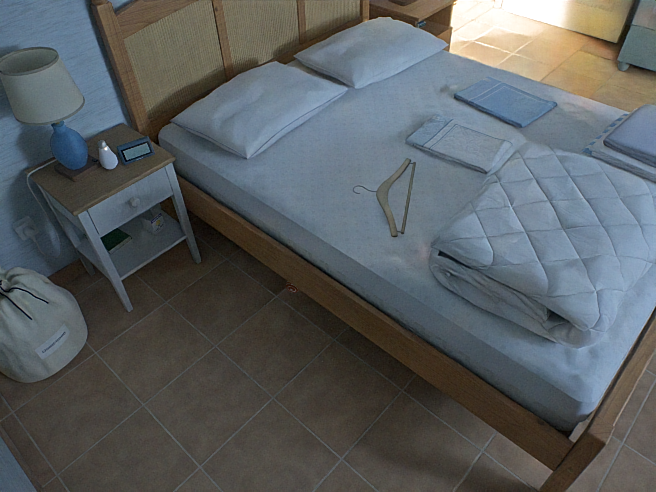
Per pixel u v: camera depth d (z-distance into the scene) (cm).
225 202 204.4
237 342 202.1
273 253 190.1
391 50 230.1
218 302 216.4
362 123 210.9
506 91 221.4
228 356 197.8
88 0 177.8
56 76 157.9
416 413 179.5
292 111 201.0
